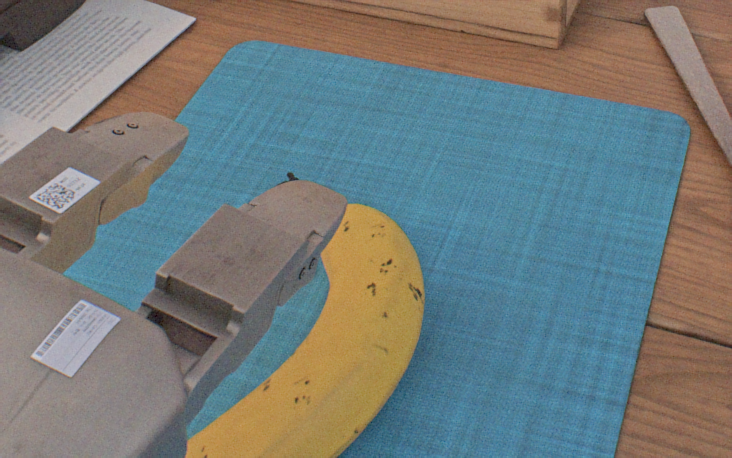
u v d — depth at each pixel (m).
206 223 0.323
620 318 0.449
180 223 0.495
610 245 0.479
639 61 0.578
